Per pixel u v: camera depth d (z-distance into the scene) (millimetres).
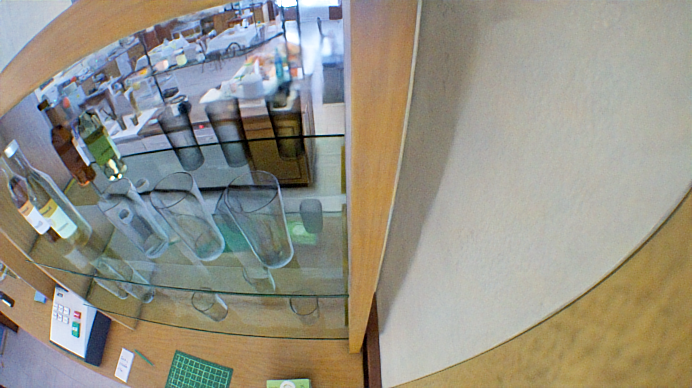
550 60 95
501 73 144
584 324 80
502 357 146
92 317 791
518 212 143
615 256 68
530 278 128
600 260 76
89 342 727
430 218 324
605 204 75
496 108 158
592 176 82
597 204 79
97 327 801
